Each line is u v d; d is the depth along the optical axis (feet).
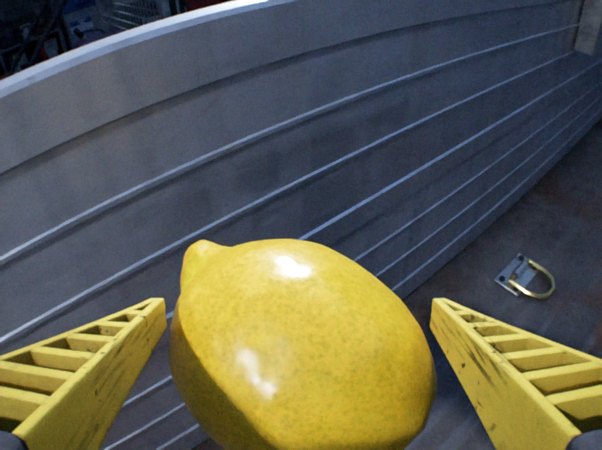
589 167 2.516
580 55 1.946
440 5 0.979
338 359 0.324
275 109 0.845
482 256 1.972
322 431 0.308
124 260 0.795
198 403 0.354
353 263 0.423
